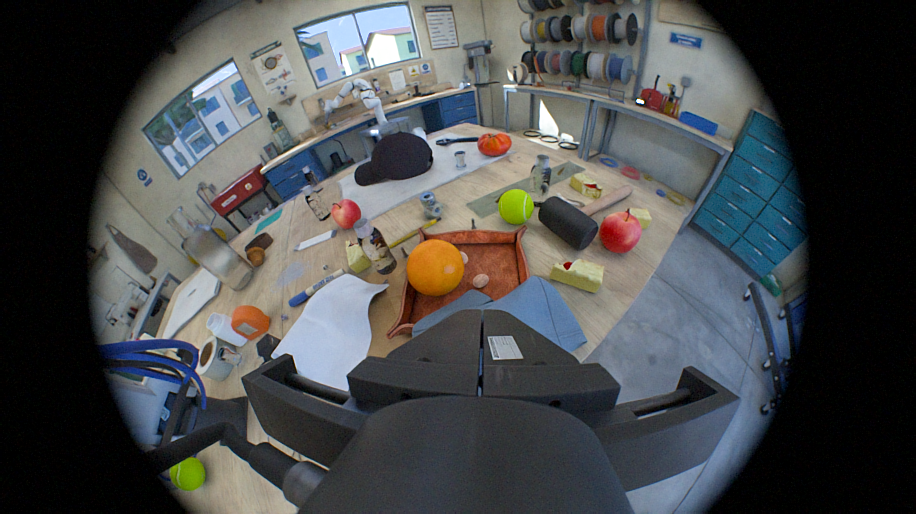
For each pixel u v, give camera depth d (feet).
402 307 0.900
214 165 5.352
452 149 2.237
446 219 1.392
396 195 1.725
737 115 1.791
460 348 0.245
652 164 5.111
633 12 2.373
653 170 5.186
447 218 1.397
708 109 2.471
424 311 0.956
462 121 8.458
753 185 1.879
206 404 0.499
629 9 2.386
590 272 0.831
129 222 3.048
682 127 2.744
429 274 0.809
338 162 7.890
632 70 3.507
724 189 2.689
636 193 1.272
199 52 2.396
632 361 2.714
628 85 4.234
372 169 1.929
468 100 7.848
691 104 2.847
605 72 4.208
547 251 1.073
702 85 2.236
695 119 2.441
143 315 2.551
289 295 1.201
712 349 2.179
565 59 4.995
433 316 0.854
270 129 6.080
